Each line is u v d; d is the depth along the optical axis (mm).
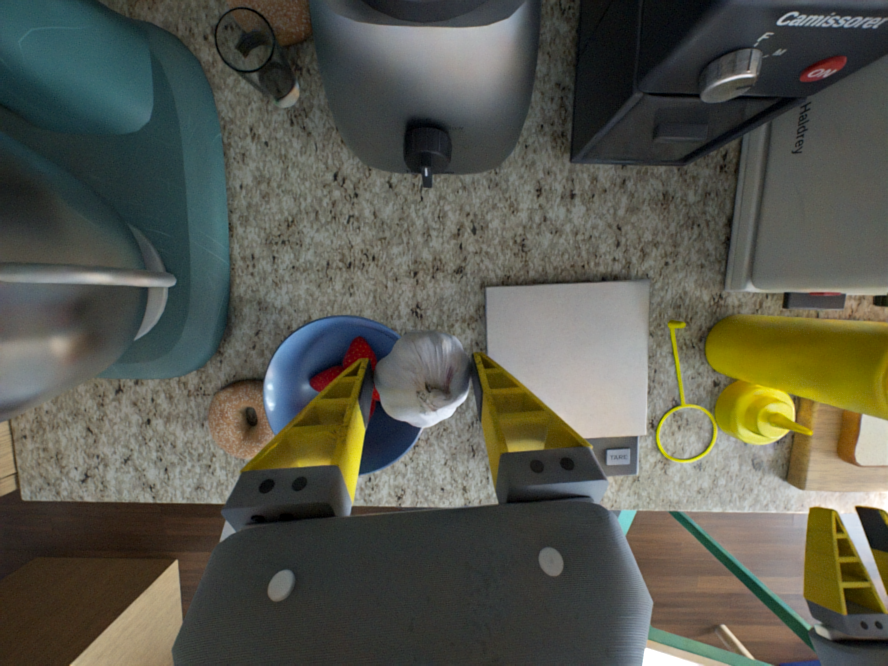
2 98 237
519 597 68
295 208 320
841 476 339
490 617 65
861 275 220
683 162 306
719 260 329
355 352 303
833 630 219
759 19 148
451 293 331
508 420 117
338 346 320
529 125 313
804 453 339
